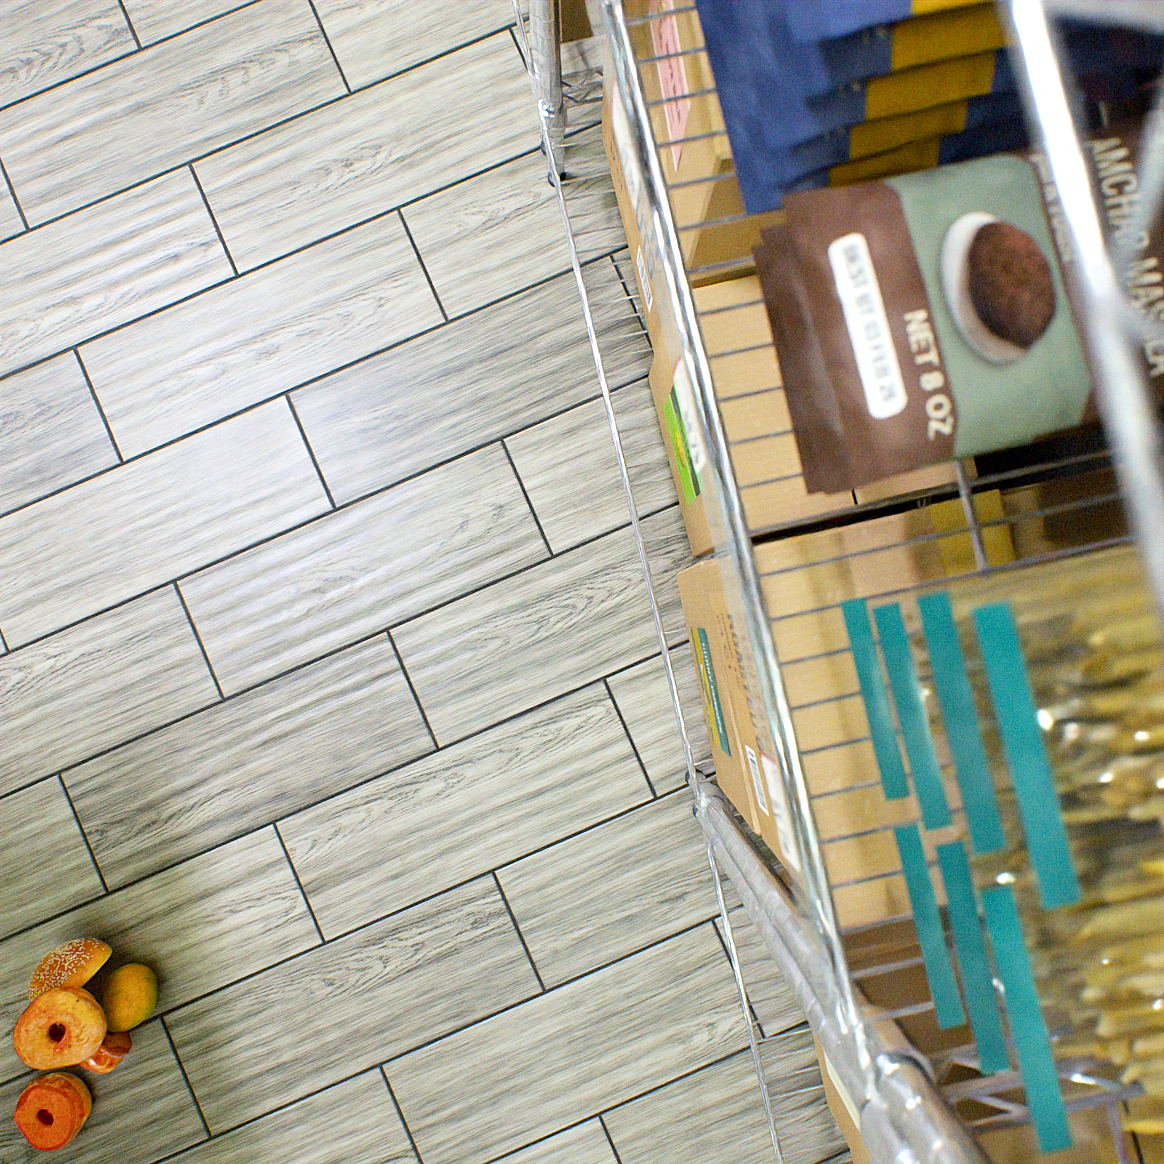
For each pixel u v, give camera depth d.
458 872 1.038
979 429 0.301
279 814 1.041
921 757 0.308
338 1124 1.027
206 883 1.038
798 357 0.334
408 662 1.048
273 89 1.075
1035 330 0.296
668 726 1.045
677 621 1.049
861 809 0.487
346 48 1.077
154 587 1.052
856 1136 0.753
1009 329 0.296
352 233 1.068
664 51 0.596
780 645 0.490
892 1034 0.373
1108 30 0.304
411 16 1.078
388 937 1.035
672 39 0.564
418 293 1.065
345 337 1.063
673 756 1.043
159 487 1.056
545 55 0.814
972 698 0.269
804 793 0.367
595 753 1.043
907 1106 0.333
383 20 1.078
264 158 1.071
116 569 1.052
